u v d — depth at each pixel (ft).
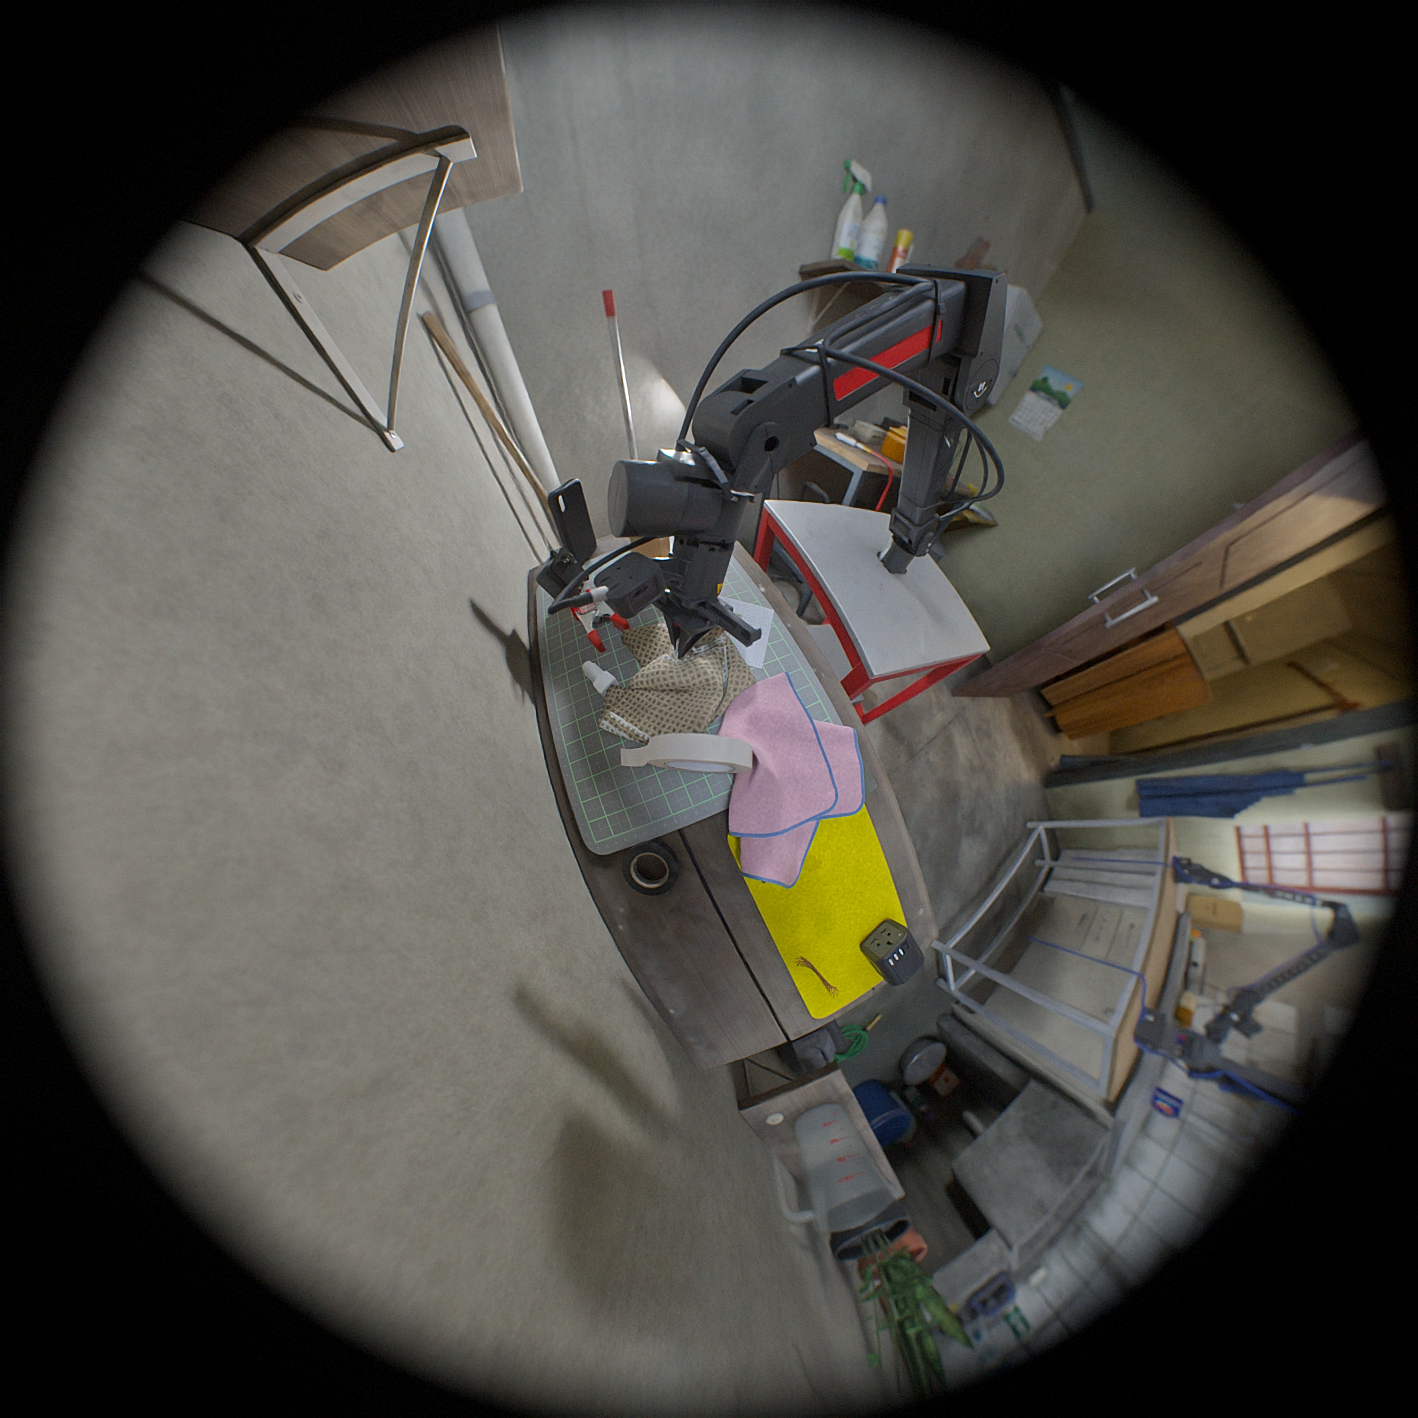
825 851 0.880
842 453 1.674
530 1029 0.239
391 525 0.296
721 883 0.859
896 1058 1.512
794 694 1.061
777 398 0.280
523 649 1.116
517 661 1.020
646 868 0.875
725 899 0.837
